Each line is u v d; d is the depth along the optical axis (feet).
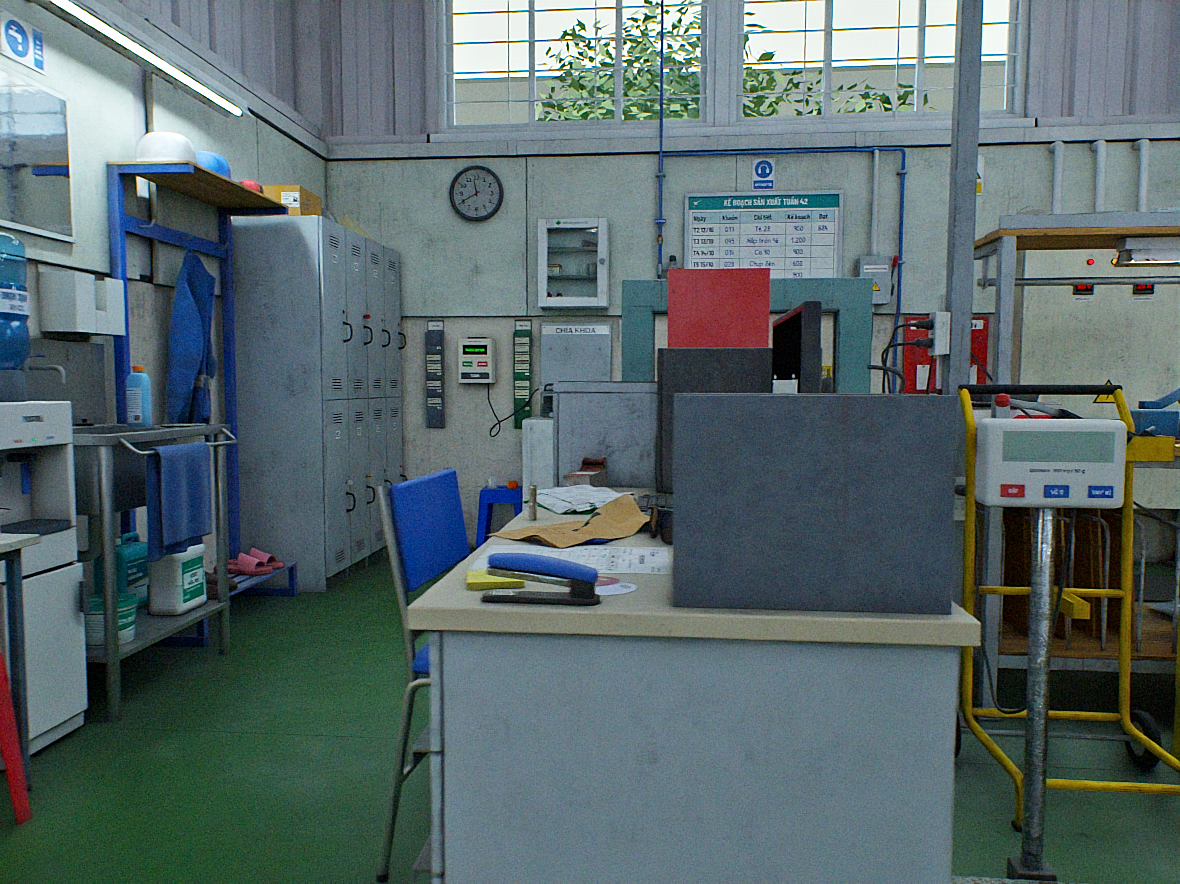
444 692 3.669
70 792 7.310
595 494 6.568
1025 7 16.561
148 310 12.022
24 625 7.740
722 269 8.261
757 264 17.030
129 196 11.429
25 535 7.205
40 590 7.928
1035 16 16.422
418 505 6.159
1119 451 5.248
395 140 17.735
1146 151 15.895
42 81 9.870
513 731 3.653
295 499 14.183
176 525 9.253
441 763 3.694
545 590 3.886
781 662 3.525
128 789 7.360
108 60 11.000
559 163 17.306
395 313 17.470
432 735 3.680
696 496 3.558
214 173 11.441
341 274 14.640
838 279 9.820
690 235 17.111
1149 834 6.675
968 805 7.108
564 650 3.607
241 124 14.333
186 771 7.697
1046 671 5.470
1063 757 8.033
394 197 17.669
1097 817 6.928
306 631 12.019
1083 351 15.690
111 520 8.698
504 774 3.670
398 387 17.700
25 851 6.398
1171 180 16.264
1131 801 7.198
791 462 3.511
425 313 17.782
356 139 17.809
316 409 14.039
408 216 17.670
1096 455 5.259
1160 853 6.407
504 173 17.423
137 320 11.779
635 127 17.403
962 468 8.632
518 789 3.669
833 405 3.479
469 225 17.566
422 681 5.838
